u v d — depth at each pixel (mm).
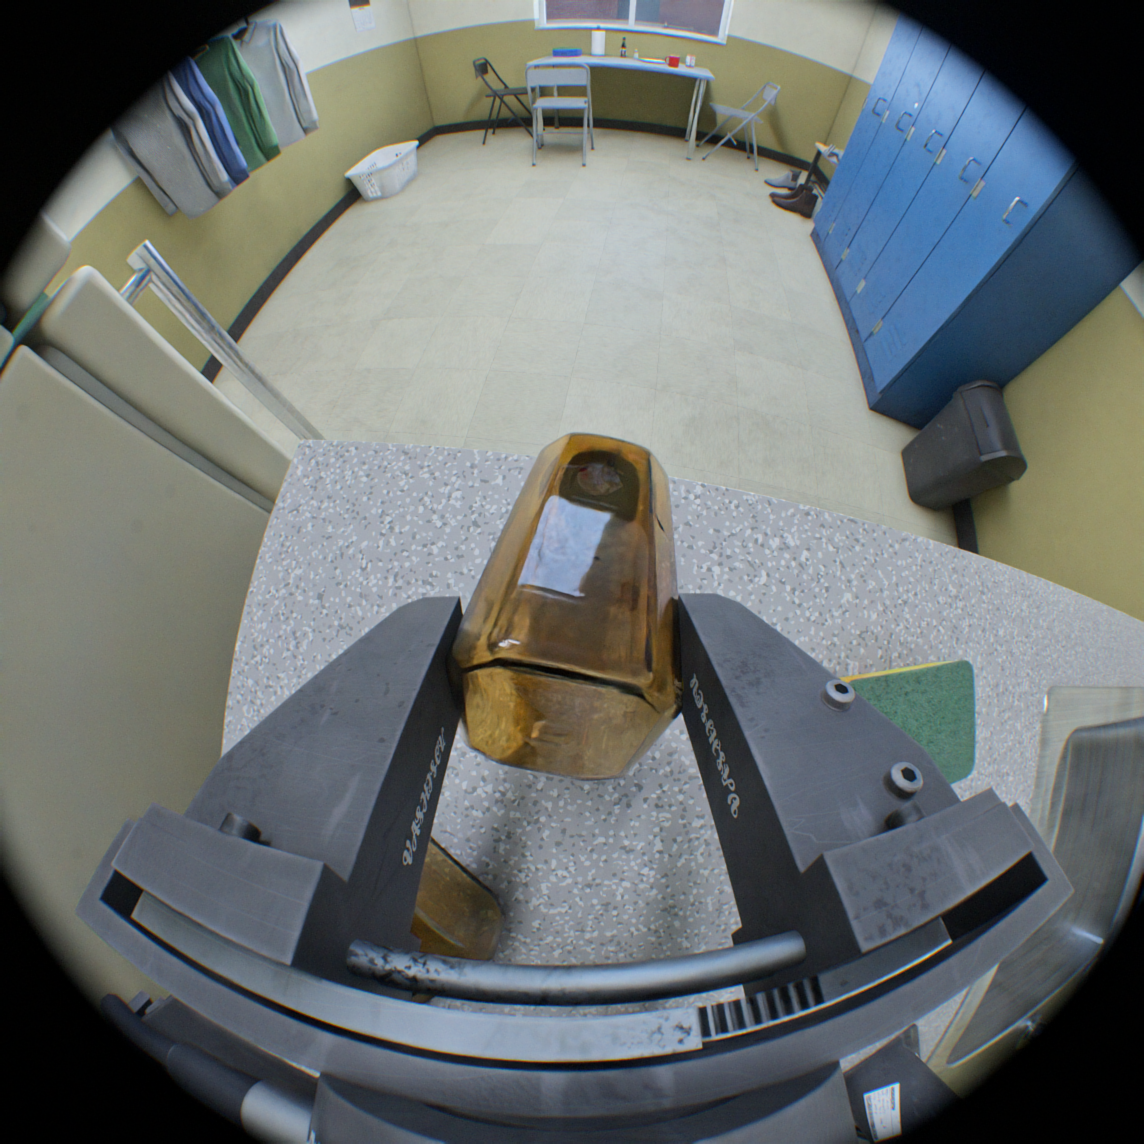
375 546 190
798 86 1271
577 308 1391
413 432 1243
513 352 1328
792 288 1478
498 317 1380
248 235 1167
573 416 1253
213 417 208
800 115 1529
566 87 1720
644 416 1255
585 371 1303
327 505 196
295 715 58
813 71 1082
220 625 250
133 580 161
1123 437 379
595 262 1479
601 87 1699
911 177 687
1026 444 789
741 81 1398
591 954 140
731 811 58
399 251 1547
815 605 183
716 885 150
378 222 1661
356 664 72
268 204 1168
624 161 1852
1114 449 420
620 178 1758
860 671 174
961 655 175
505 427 1243
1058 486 662
